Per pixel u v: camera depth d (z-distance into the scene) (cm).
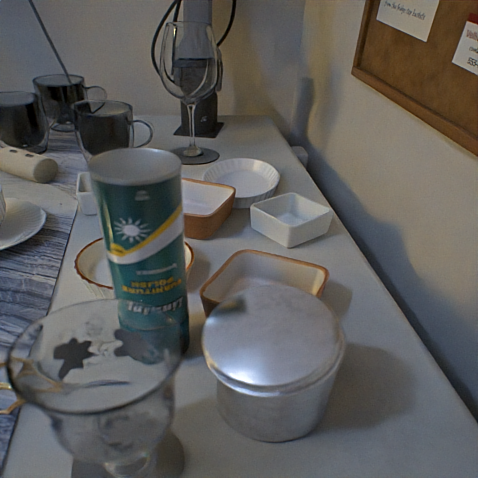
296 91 107.3
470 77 44.8
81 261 50.2
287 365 28.4
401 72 57.7
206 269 53.1
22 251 54.5
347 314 47.3
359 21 71.0
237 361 29.1
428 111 51.3
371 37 65.2
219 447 34.3
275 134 92.6
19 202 61.4
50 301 47.4
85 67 99.3
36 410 36.5
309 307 31.1
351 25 74.0
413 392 39.1
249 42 100.3
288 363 28.5
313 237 58.5
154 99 105.9
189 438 34.8
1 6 89.8
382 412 37.3
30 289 48.7
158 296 34.8
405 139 59.7
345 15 76.1
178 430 35.4
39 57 96.8
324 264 54.7
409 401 38.3
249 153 83.6
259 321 30.9
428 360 42.4
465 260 49.1
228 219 63.0
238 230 60.7
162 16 94.7
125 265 32.6
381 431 35.9
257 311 31.5
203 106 86.5
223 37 94.0
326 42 85.7
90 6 91.8
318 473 32.8
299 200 61.6
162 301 35.3
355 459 33.8
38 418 35.9
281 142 88.9
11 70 97.8
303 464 33.3
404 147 60.1
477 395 48.7
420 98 53.8
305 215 61.8
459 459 34.1
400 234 62.8
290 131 115.0
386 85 60.7
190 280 51.3
